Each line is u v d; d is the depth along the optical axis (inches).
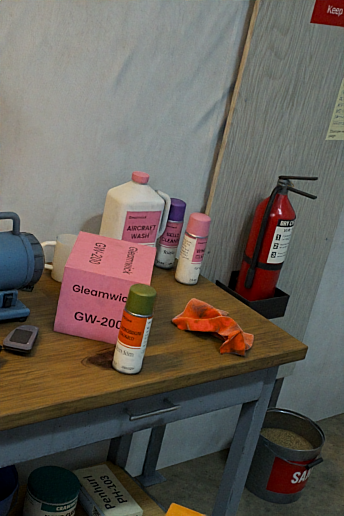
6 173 90.68
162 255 101.70
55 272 92.98
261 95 106.16
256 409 93.90
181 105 101.39
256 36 101.58
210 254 112.71
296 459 123.24
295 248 123.15
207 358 84.36
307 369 141.69
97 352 81.03
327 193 122.32
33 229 95.89
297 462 123.53
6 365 75.69
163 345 84.95
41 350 79.26
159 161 103.00
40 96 89.36
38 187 93.96
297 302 128.96
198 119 103.95
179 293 96.87
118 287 80.86
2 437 72.05
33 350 78.97
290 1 102.53
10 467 94.44
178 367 81.58
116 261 83.89
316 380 144.80
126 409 79.83
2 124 87.97
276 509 125.59
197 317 90.91
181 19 96.09
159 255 101.84
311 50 108.19
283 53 105.44
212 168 108.89
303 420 131.41
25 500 100.67
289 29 104.35
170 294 96.14
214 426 132.61
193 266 98.53
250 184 111.73
